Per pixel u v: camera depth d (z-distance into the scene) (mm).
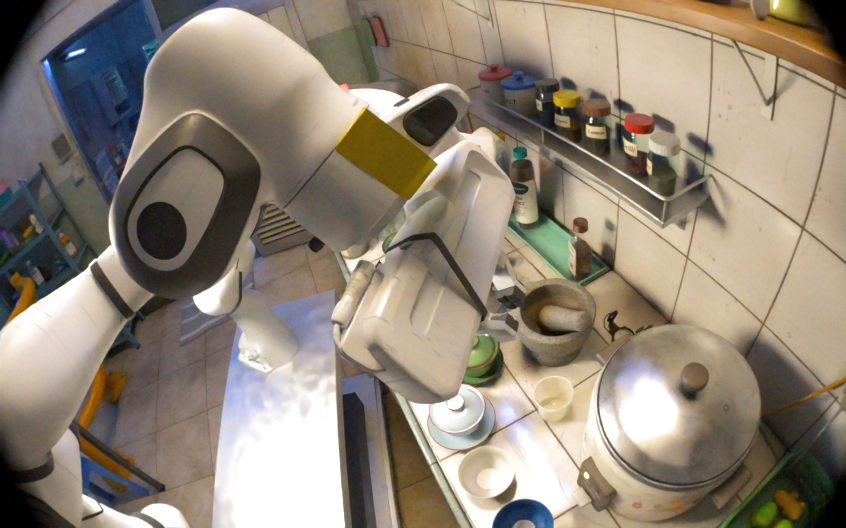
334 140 219
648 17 487
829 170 309
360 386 1667
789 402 478
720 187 521
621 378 502
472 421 671
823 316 380
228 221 207
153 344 2397
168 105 189
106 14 2186
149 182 182
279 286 2521
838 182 300
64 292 256
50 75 1520
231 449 1006
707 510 480
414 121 233
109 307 288
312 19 2084
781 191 404
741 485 380
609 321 793
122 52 3862
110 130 3207
